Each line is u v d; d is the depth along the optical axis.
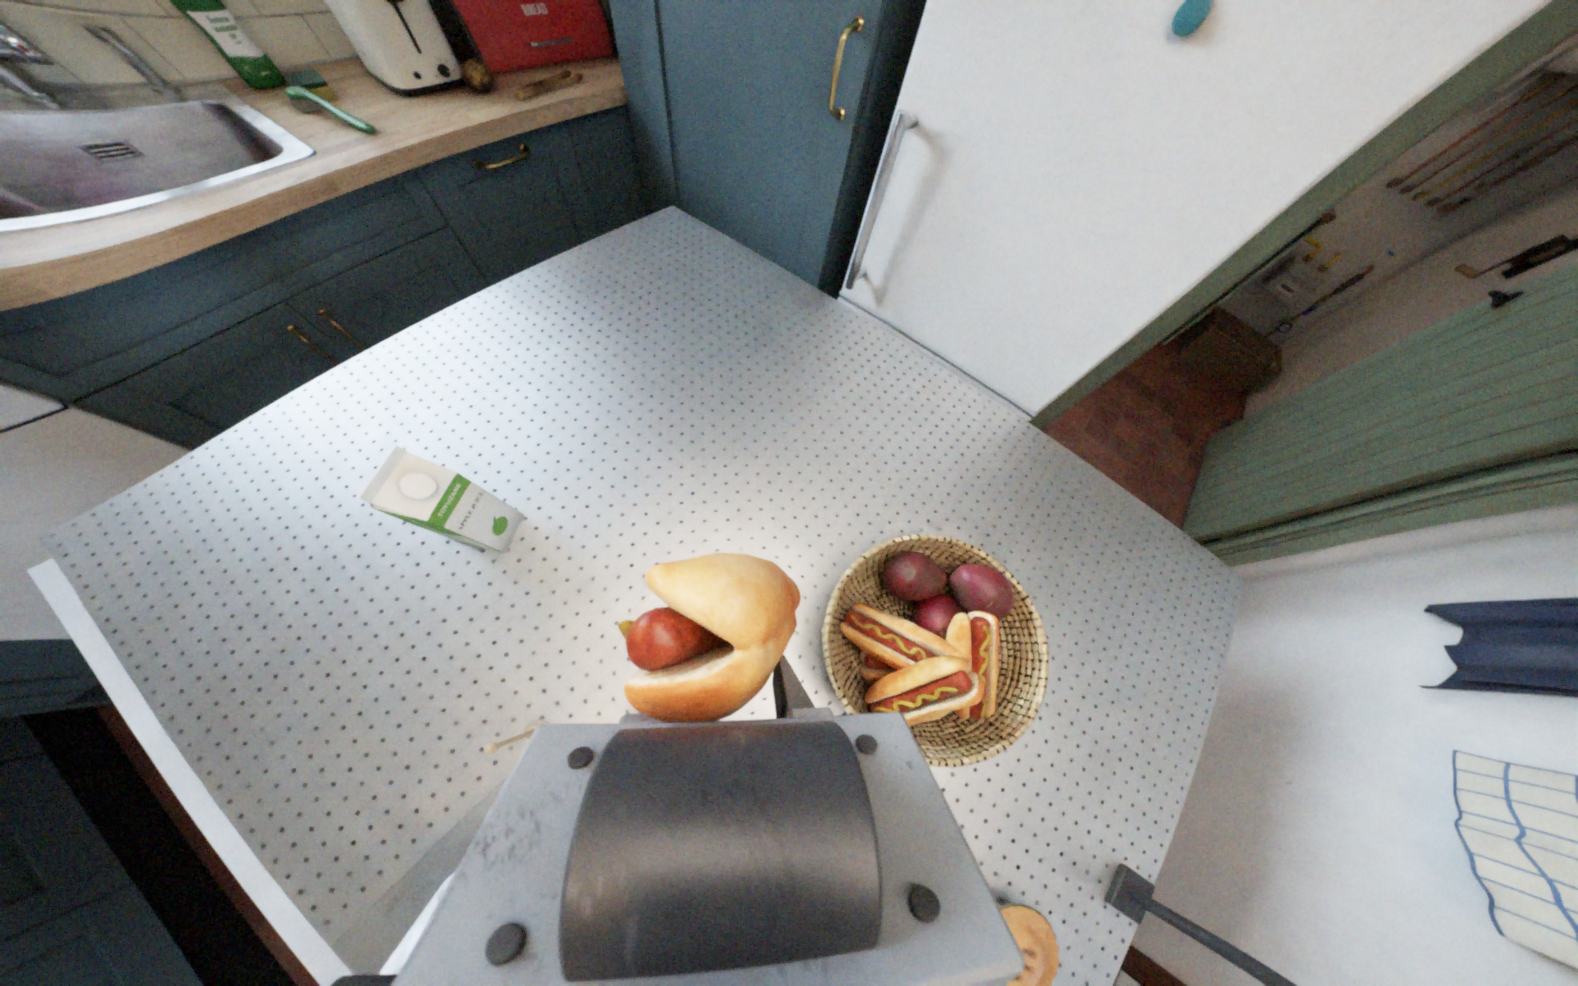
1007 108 0.493
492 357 0.641
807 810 0.067
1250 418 1.734
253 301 0.643
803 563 0.569
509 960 0.053
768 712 0.484
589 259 0.769
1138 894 0.423
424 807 0.391
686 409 0.649
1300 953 0.648
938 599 0.493
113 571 0.426
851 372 0.733
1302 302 1.977
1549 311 0.886
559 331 0.682
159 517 0.461
